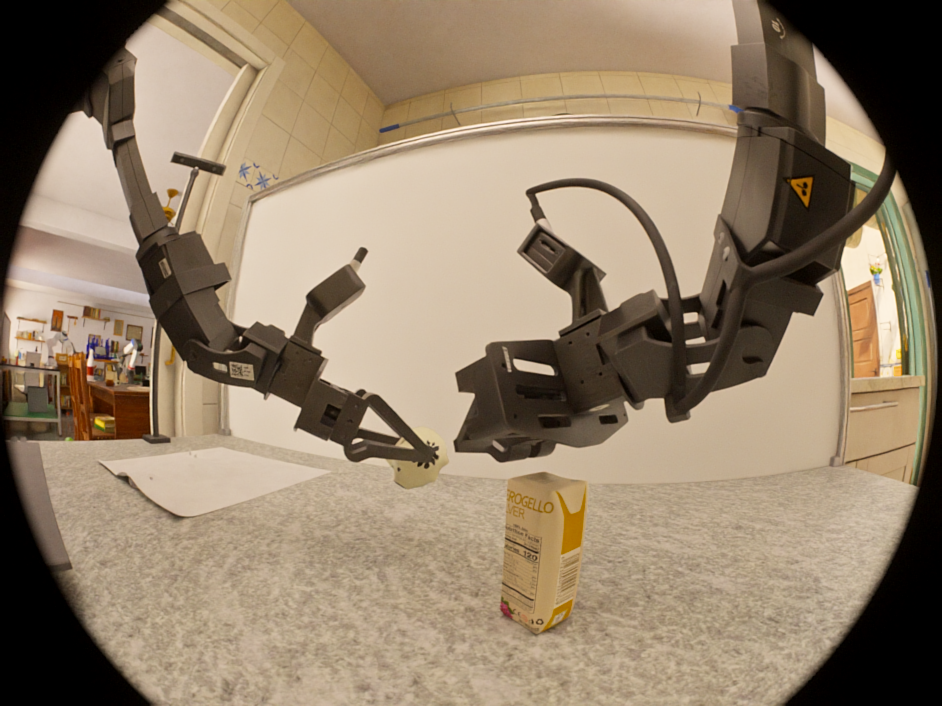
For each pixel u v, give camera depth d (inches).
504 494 19.39
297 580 8.54
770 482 15.61
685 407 5.26
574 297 7.93
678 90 44.53
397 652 5.99
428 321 25.12
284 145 39.95
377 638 6.45
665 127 20.42
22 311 85.15
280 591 7.69
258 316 30.76
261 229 31.99
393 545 12.15
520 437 8.03
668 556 10.07
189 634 4.33
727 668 3.67
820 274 3.34
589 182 7.26
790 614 4.30
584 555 11.21
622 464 20.50
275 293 30.21
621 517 14.70
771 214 3.15
